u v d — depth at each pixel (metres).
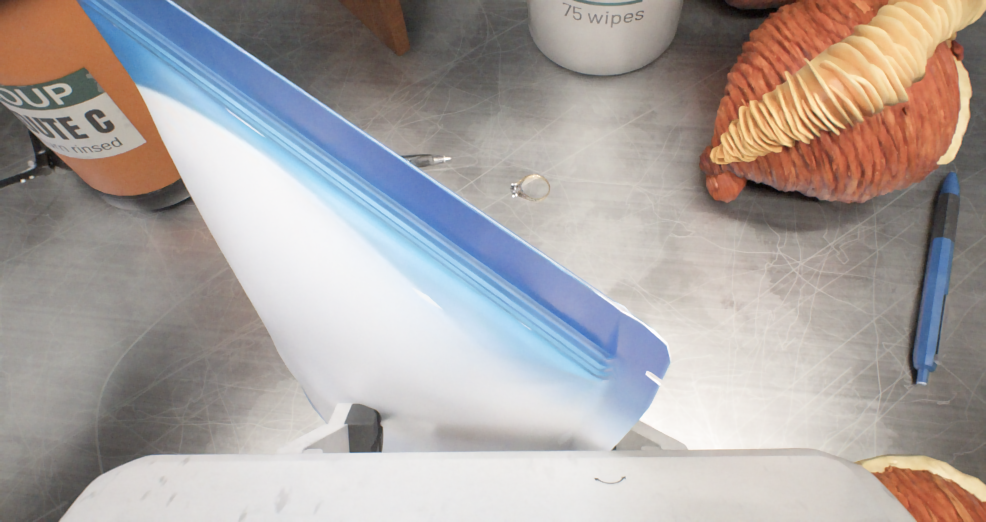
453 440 0.231
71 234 0.440
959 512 0.237
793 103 0.329
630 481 0.176
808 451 0.189
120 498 0.170
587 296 0.120
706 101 0.461
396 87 0.482
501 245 0.129
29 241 0.440
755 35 0.374
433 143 0.457
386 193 0.152
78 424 0.382
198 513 0.165
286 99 0.150
